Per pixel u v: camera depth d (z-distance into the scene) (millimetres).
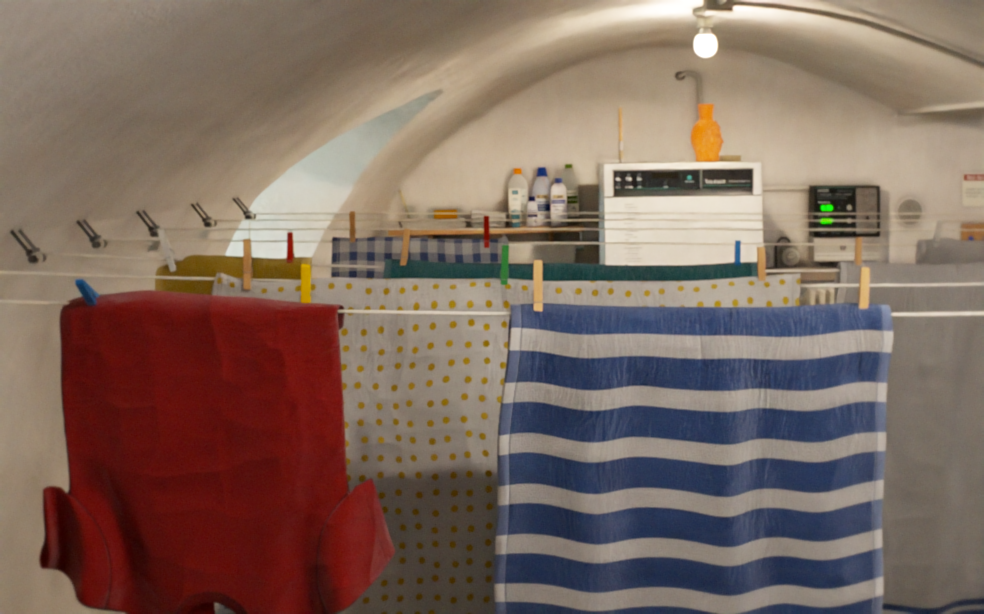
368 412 1861
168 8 1625
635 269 2153
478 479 1850
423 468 1860
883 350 1477
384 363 1852
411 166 5705
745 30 4795
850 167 5705
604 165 4876
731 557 1500
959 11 3219
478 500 1853
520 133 5769
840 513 1501
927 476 2150
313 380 1522
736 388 1482
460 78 4224
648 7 4004
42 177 2079
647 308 1503
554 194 5602
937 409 2131
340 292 1845
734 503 1493
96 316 1526
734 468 1487
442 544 1869
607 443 1502
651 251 4898
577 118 5748
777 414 1502
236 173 3285
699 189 4896
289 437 1527
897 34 3729
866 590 1519
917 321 2125
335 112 3430
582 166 5769
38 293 2565
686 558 1515
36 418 2803
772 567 1525
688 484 1507
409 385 1846
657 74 5705
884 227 5725
